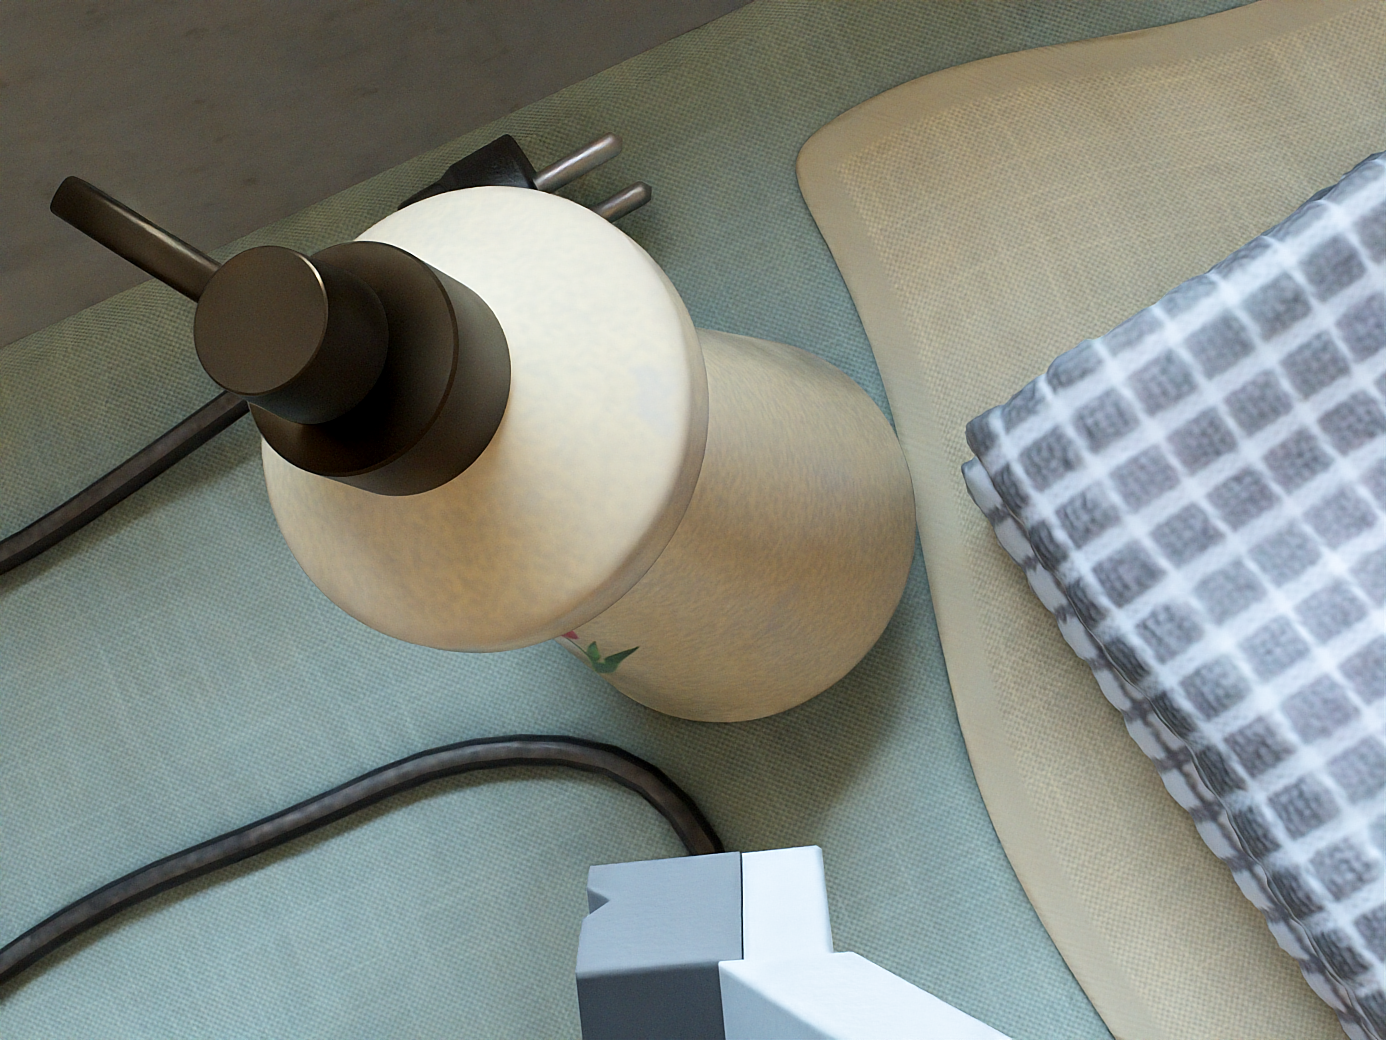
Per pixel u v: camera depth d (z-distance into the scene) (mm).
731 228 423
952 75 421
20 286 839
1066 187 415
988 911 396
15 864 419
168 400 431
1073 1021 391
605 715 410
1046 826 395
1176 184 413
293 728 417
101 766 420
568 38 818
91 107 725
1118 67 417
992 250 415
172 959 412
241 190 834
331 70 767
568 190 428
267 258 245
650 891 124
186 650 422
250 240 437
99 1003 412
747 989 112
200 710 419
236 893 413
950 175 418
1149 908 391
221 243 875
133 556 426
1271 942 388
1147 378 333
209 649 421
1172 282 410
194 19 695
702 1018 116
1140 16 420
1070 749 397
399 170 436
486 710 413
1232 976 388
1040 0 423
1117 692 372
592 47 835
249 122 781
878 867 399
